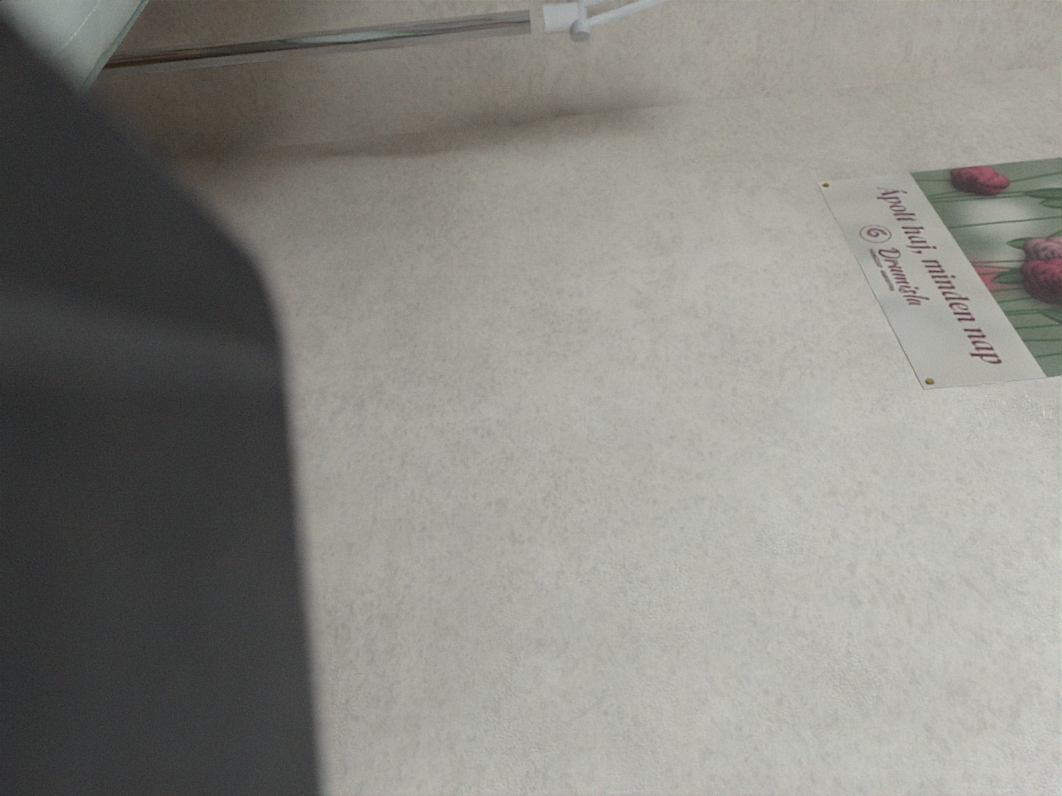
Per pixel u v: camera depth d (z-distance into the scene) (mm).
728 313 1060
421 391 1007
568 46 1359
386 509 888
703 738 698
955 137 1298
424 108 1418
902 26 1368
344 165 1387
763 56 1388
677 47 1370
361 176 1358
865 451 891
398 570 835
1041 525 813
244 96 1387
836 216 1181
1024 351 972
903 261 1101
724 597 786
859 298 1059
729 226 1186
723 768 680
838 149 1301
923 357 978
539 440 938
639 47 1367
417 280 1157
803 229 1168
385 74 1375
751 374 983
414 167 1365
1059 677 710
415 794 685
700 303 1077
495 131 1425
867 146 1301
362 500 899
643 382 988
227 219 1301
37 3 541
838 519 835
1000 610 755
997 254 1096
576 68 1385
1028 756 669
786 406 944
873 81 1429
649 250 1163
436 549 848
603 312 1080
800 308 1055
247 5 1291
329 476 926
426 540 857
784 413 937
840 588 783
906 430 906
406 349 1061
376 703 741
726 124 1380
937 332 1005
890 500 846
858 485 862
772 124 1369
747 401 954
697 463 898
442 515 877
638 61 1383
